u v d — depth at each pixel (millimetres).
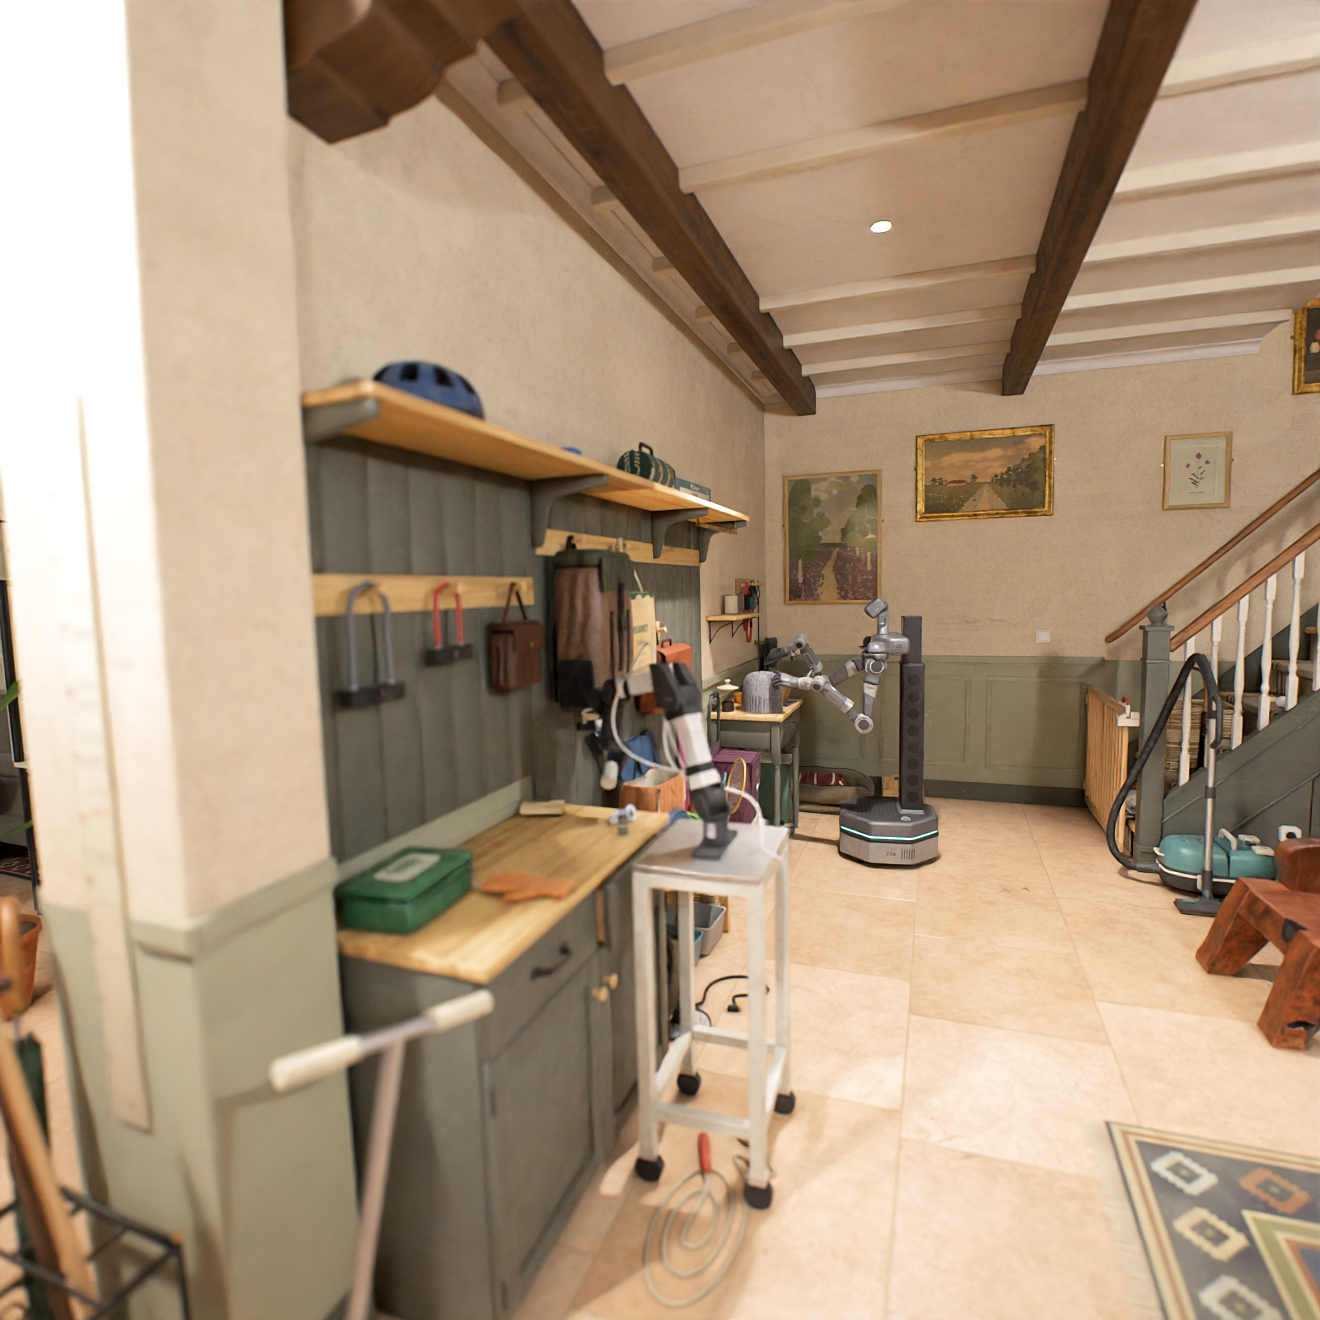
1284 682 3947
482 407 1552
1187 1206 1633
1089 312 3643
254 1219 1175
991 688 4774
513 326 2102
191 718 1075
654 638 2804
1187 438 4250
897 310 3589
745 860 1710
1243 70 1803
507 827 2018
